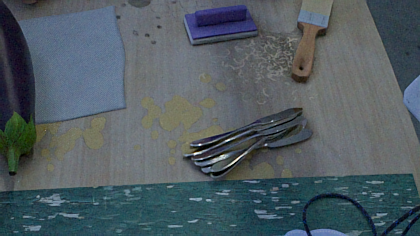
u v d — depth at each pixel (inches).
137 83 30.59
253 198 26.56
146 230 25.64
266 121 28.73
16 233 25.51
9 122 25.80
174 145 28.26
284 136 28.41
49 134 28.71
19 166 27.63
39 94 30.17
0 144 26.04
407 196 26.66
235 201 26.47
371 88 30.58
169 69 31.17
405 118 29.44
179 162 27.73
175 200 26.49
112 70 31.08
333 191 26.79
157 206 26.31
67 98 29.97
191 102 29.83
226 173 27.39
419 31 83.58
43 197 26.57
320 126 29.02
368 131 28.90
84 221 25.87
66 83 30.58
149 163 27.70
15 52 27.12
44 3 34.66
